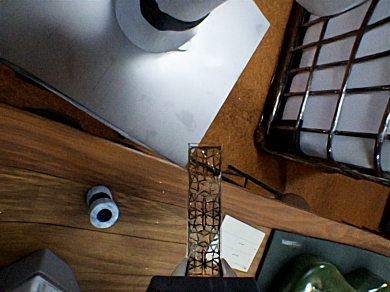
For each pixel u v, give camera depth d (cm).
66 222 23.8
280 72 160.6
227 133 144.4
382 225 284.1
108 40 40.6
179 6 28.9
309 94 128.6
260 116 156.8
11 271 20.7
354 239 59.0
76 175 23.7
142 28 38.0
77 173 23.7
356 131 103.7
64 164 22.9
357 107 105.9
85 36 38.6
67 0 36.9
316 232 49.0
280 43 156.8
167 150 49.4
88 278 25.7
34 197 22.0
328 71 123.4
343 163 116.2
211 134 138.3
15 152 20.8
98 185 24.9
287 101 145.0
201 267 19.9
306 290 40.5
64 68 37.8
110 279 27.1
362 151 101.4
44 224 22.8
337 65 118.3
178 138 50.4
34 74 35.9
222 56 53.2
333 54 123.3
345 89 110.4
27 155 21.3
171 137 49.5
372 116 99.7
